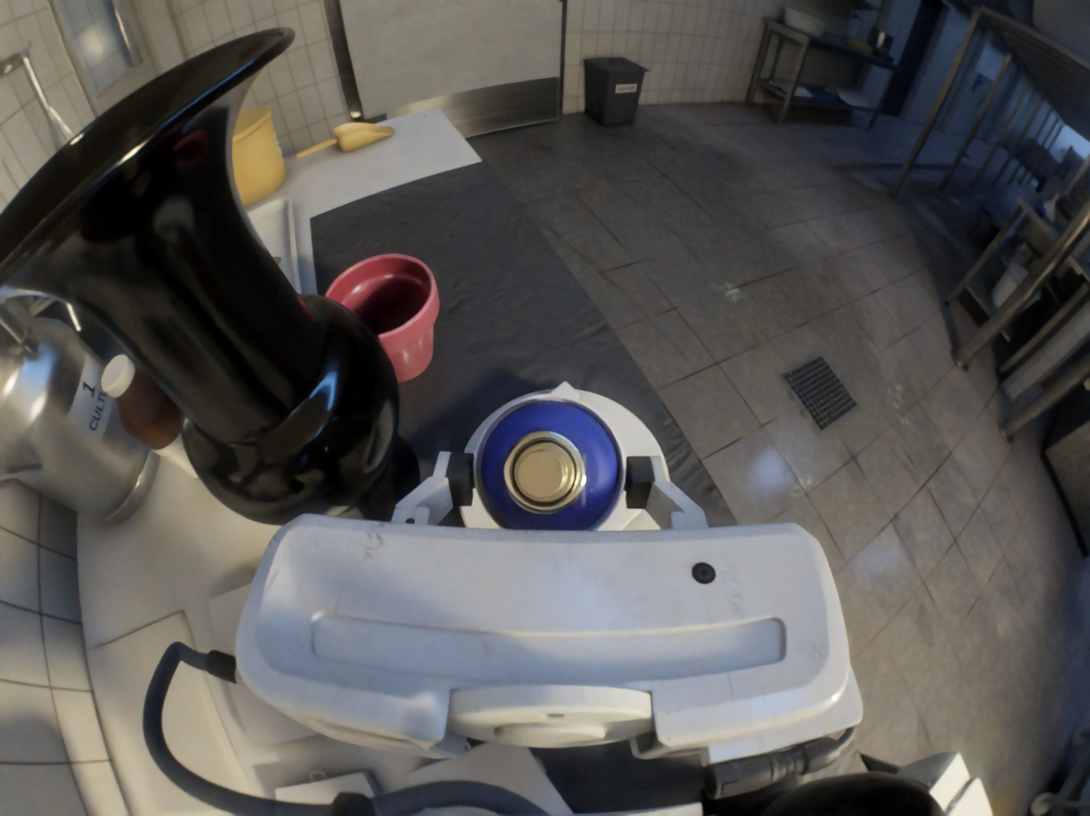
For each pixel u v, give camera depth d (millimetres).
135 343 155
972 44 2694
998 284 1590
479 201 764
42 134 362
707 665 104
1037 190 4331
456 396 555
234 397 216
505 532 141
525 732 92
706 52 2518
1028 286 1127
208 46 1212
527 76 2220
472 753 333
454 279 658
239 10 1152
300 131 1944
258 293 204
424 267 495
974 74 3127
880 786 159
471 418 540
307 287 655
